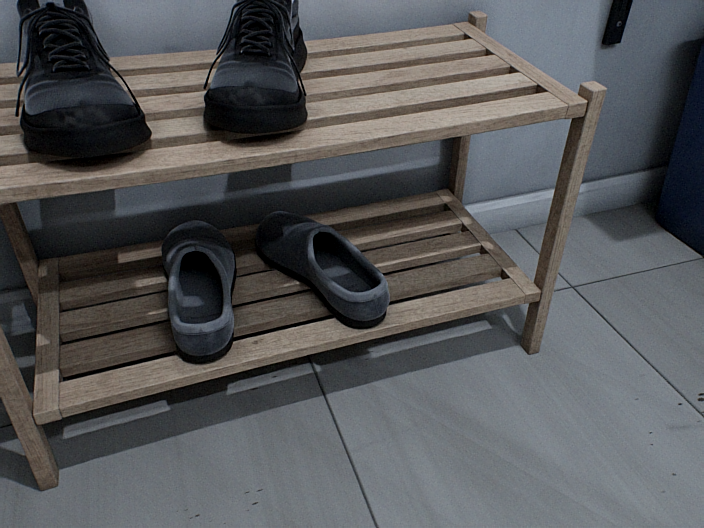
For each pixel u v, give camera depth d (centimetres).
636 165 126.1
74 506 77.8
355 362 95.5
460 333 100.7
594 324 102.9
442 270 93.5
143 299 87.7
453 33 91.6
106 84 63.3
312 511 77.0
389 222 103.1
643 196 129.9
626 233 122.5
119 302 87.2
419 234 101.6
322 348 82.1
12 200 58.8
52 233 94.4
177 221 99.7
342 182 105.6
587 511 78.0
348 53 87.6
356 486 79.5
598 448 84.8
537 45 103.7
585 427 87.3
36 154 63.4
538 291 90.1
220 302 85.2
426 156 108.4
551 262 87.1
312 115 70.9
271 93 63.8
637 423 88.1
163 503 77.8
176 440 84.6
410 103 73.7
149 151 63.8
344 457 82.7
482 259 95.7
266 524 75.7
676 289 110.0
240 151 64.2
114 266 94.0
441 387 92.0
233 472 80.9
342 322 84.1
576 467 82.5
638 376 94.6
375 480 80.3
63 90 61.4
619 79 113.0
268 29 69.6
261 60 68.2
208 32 85.9
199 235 89.9
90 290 89.1
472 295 89.2
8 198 58.6
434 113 71.7
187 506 77.5
